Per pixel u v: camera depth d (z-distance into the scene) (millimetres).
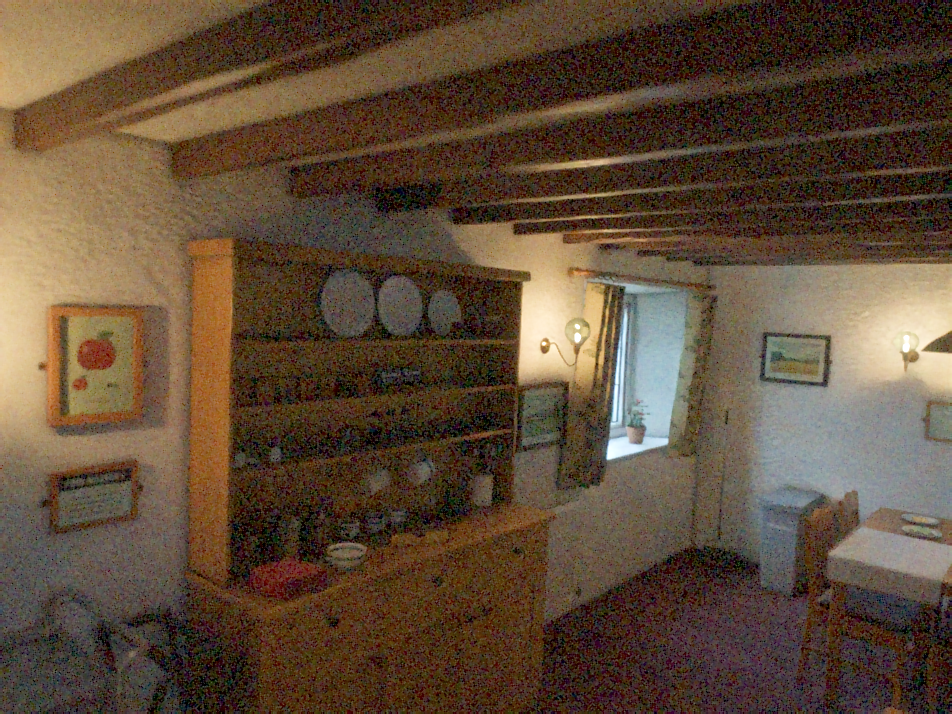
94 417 2132
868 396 4822
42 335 2034
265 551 2601
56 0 1195
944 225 2812
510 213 3082
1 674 1828
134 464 2239
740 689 3510
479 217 3194
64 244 2063
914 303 4634
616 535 4716
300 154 1871
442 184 2701
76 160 2072
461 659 2853
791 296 5130
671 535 5364
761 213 2836
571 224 3420
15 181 1957
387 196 2902
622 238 3744
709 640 4029
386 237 2997
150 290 2262
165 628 2377
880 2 979
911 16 955
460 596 2820
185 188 2324
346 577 2388
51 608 2061
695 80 1155
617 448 4876
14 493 2009
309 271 2691
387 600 2516
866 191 2186
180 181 2310
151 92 1422
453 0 901
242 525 2448
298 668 2241
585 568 4441
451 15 941
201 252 2274
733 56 1111
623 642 3961
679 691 3469
